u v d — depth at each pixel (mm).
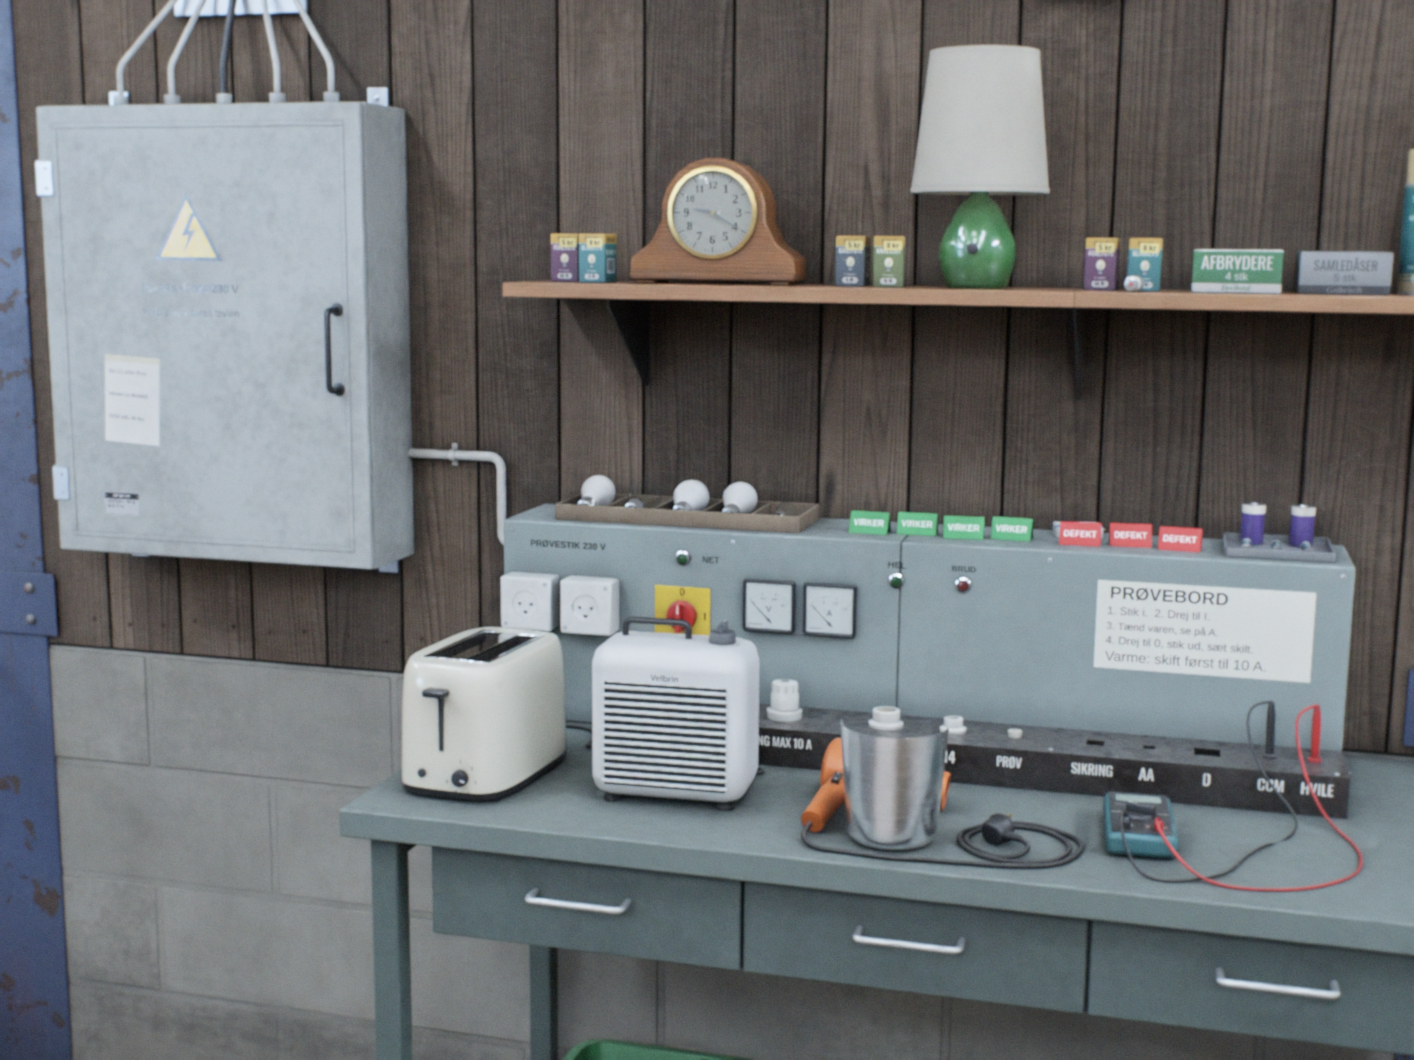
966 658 2543
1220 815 2316
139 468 2913
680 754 2295
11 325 3124
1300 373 2543
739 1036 2964
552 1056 2985
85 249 2873
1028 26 2567
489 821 2263
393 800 2344
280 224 2768
